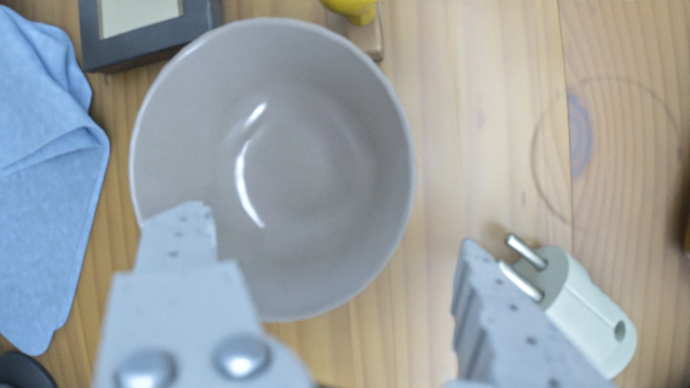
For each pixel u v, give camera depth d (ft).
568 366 0.185
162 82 0.415
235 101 0.502
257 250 0.520
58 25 0.617
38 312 0.666
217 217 0.520
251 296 0.443
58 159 0.624
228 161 0.538
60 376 0.680
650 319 0.497
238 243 0.516
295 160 0.534
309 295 0.432
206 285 0.168
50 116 0.556
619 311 0.423
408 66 0.527
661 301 0.493
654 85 0.473
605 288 0.506
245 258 0.500
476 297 0.252
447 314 0.546
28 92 0.552
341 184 0.525
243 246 0.516
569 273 0.412
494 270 0.283
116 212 0.624
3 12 0.549
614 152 0.490
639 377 0.505
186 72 0.425
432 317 0.550
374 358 0.569
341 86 0.454
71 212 0.631
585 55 0.486
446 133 0.526
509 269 0.421
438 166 0.531
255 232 0.536
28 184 0.642
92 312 0.651
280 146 0.536
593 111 0.490
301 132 0.529
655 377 0.501
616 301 0.504
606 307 0.415
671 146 0.475
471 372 0.226
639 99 0.478
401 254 0.550
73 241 0.635
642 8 0.466
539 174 0.510
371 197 0.491
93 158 0.612
